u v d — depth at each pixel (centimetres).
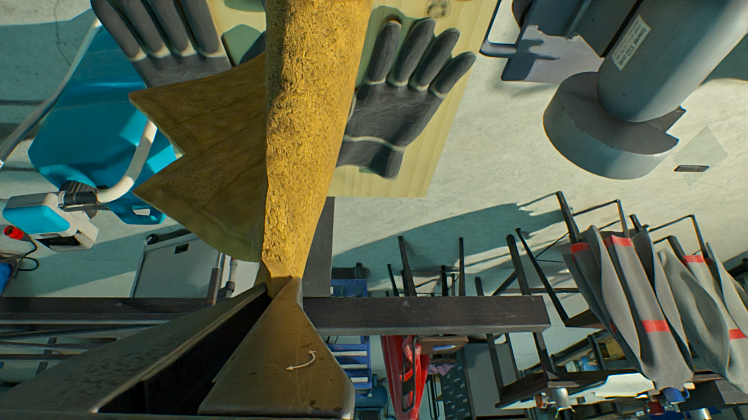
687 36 40.6
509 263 301.4
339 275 307.6
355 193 65.1
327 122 15.3
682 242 284.4
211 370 8.2
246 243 15.6
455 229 256.0
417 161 59.0
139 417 5.0
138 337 7.8
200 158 20.9
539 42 60.5
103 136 97.2
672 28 41.1
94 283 304.8
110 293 321.8
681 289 216.7
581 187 222.6
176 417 5.0
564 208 219.8
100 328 91.6
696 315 208.1
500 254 288.2
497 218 246.7
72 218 87.1
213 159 20.6
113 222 234.6
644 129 52.8
